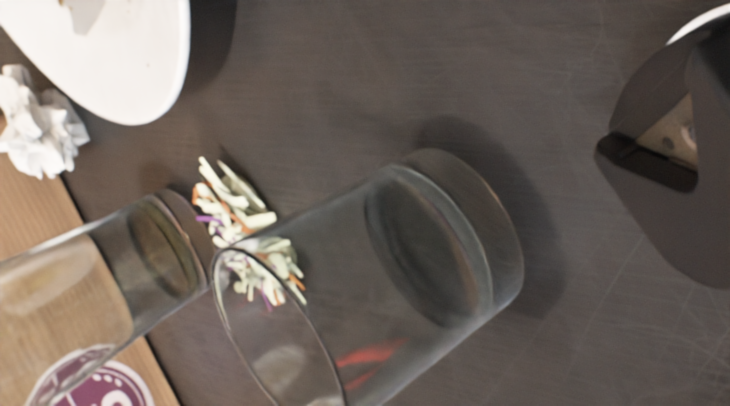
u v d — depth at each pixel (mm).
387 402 722
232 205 726
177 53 650
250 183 725
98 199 914
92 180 905
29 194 936
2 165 929
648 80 430
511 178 542
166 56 667
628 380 545
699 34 404
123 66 724
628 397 550
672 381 523
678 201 426
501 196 553
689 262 435
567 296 550
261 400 858
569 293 548
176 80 664
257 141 695
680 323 503
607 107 478
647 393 539
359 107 604
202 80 711
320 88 623
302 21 607
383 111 591
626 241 505
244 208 721
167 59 667
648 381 535
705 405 514
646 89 432
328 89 618
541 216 538
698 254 430
